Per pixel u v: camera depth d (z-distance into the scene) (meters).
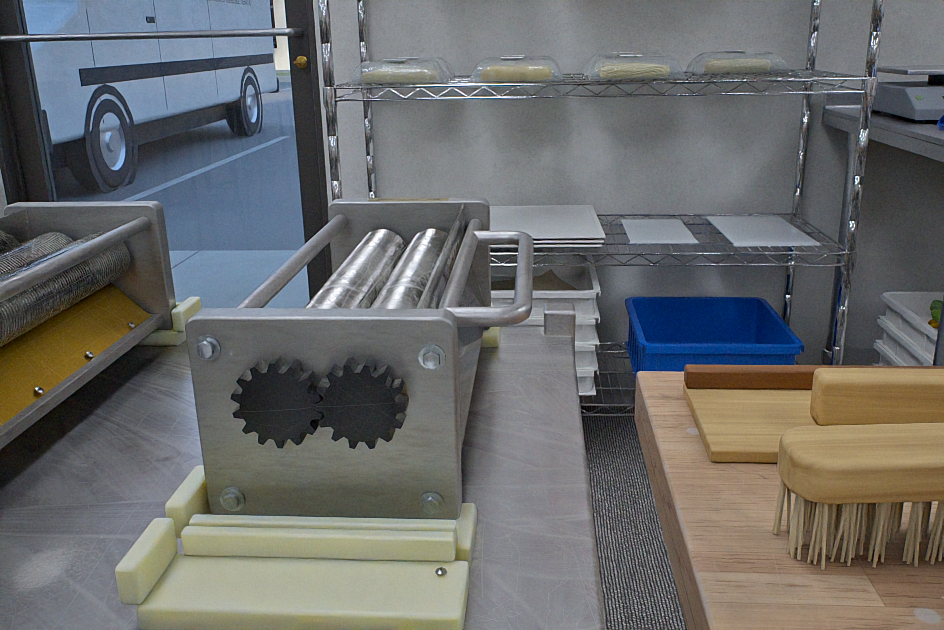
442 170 2.363
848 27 2.174
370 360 0.365
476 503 0.429
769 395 0.610
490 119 2.311
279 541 0.364
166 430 0.517
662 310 2.385
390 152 2.358
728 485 0.508
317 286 2.555
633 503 1.991
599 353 2.497
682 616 1.604
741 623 0.390
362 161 2.372
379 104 2.320
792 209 2.293
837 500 0.411
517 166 2.345
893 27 2.166
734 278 2.398
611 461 2.188
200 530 0.367
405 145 2.349
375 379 0.361
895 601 0.403
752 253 1.910
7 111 2.439
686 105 2.262
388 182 2.385
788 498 0.452
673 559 0.494
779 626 0.388
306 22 2.321
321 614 0.332
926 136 1.630
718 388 0.622
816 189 2.306
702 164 2.307
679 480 0.515
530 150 2.329
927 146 1.627
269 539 0.364
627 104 2.272
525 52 2.250
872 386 0.547
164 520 0.364
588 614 0.345
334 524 0.371
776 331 2.180
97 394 0.572
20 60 2.409
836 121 2.123
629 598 1.658
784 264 1.913
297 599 0.340
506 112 2.302
